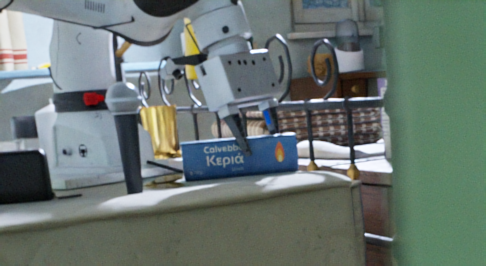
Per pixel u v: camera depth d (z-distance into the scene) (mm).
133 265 1081
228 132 2193
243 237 1171
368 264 1572
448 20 59
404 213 67
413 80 61
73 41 1468
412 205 64
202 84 1341
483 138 59
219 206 1153
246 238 1173
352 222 1256
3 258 1014
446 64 59
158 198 1132
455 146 60
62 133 1504
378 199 1505
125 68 3374
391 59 66
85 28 1462
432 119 61
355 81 3895
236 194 1152
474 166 60
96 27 1387
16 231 1018
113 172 1435
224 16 1330
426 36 60
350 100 1352
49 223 1031
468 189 60
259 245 1183
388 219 1488
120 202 1112
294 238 1209
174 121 1812
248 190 1169
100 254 1059
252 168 1373
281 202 1197
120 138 1219
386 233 1501
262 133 2009
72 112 1493
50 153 1794
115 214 1071
